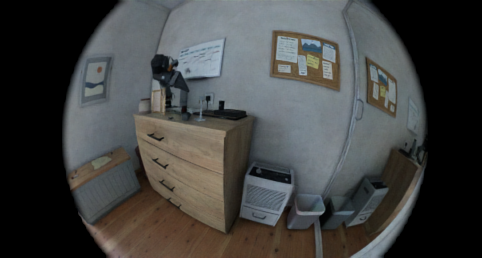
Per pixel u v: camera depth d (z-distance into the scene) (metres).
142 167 0.967
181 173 0.570
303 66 0.620
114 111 0.659
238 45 0.713
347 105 0.588
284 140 0.809
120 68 0.563
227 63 0.779
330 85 0.593
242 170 0.780
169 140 0.531
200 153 0.476
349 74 0.515
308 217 0.641
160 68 0.331
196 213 0.670
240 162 0.692
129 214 0.489
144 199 0.749
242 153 0.700
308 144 0.760
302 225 0.684
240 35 0.681
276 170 0.773
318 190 0.815
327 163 0.741
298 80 0.658
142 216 0.560
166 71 0.384
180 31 0.797
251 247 0.579
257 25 0.617
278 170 0.774
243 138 0.663
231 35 0.698
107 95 0.504
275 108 0.772
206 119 0.564
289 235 0.669
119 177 0.567
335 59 0.517
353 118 0.563
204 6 0.636
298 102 0.712
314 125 0.714
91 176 0.234
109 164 0.480
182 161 0.535
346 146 0.627
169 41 0.870
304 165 0.806
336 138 0.676
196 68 0.851
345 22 0.338
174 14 0.737
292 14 0.497
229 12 0.622
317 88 0.641
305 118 0.724
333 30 0.432
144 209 0.642
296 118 0.744
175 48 0.872
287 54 0.629
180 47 0.852
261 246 0.588
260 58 0.702
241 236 0.676
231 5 0.587
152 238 0.419
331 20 0.394
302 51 0.588
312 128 0.724
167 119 0.507
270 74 0.703
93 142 0.396
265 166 0.816
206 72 0.835
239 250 0.548
